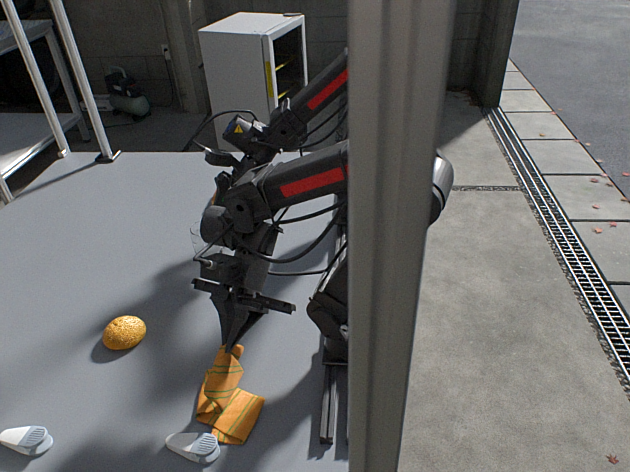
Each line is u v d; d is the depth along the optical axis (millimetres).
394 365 151
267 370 810
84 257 1087
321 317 722
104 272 1040
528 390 1694
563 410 1625
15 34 1306
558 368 1764
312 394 768
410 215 116
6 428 742
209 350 851
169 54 3935
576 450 1511
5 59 3531
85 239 1144
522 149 3194
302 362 821
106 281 1016
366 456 187
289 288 974
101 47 3953
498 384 1720
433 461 1502
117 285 1004
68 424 743
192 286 991
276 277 1003
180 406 761
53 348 870
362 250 124
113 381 805
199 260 593
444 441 1554
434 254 2333
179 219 1197
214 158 949
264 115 2820
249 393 772
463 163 3066
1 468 689
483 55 3820
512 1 3328
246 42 2593
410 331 141
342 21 3961
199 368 820
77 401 776
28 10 3580
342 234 1082
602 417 1598
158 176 1384
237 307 683
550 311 1996
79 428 736
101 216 1223
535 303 2037
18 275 1044
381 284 136
